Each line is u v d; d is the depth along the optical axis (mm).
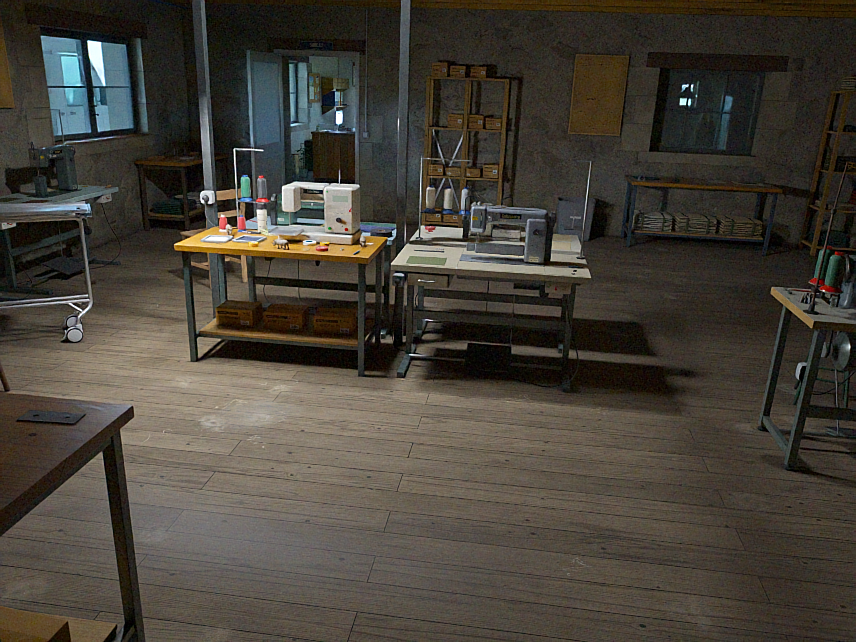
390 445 3668
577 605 2577
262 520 3005
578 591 2649
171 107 9012
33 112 6498
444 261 4353
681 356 5067
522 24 8552
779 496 3331
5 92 6085
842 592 2696
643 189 8972
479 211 4307
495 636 2417
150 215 8475
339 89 16587
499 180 8778
